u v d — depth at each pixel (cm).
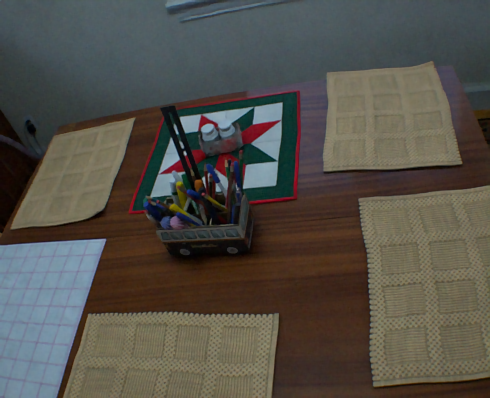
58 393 90.0
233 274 101.0
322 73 217.8
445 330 78.1
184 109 151.0
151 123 151.3
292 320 89.4
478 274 83.5
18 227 132.1
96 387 88.9
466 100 119.4
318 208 107.5
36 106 250.6
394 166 109.2
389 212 100.6
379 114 123.9
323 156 118.1
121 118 159.1
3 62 228.4
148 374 88.5
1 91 243.9
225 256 105.1
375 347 79.7
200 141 126.3
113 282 108.2
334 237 100.6
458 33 190.4
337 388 77.2
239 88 230.0
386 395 73.6
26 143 273.9
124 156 142.5
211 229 98.7
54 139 162.2
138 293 104.0
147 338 94.5
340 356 81.3
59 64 227.7
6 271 120.9
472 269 84.7
